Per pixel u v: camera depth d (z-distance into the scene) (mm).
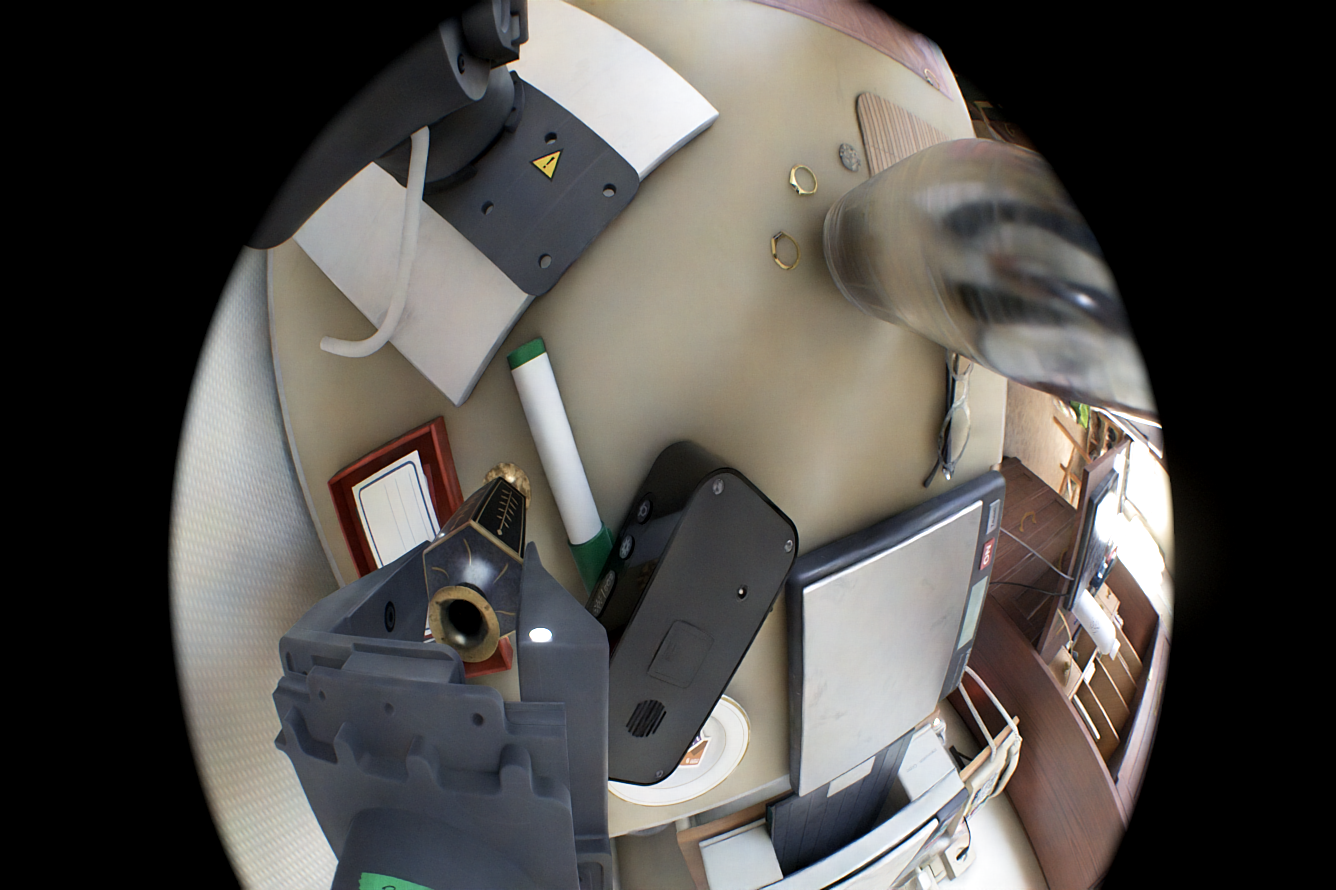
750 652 299
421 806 58
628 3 74
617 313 179
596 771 93
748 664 305
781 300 189
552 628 88
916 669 319
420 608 127
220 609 81
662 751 221
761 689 322
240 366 87
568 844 68
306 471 160
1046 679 530
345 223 93
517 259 134
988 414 249
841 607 254
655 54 103
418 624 124
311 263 101
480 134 83
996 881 515
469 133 76
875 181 90
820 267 182
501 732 64
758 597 209
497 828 63
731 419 216
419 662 68
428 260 127
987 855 586
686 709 216
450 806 60
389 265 119
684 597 188
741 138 139
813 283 186
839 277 162
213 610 74
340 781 52
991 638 748
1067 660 617
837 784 437
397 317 101
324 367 139
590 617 96
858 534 256
